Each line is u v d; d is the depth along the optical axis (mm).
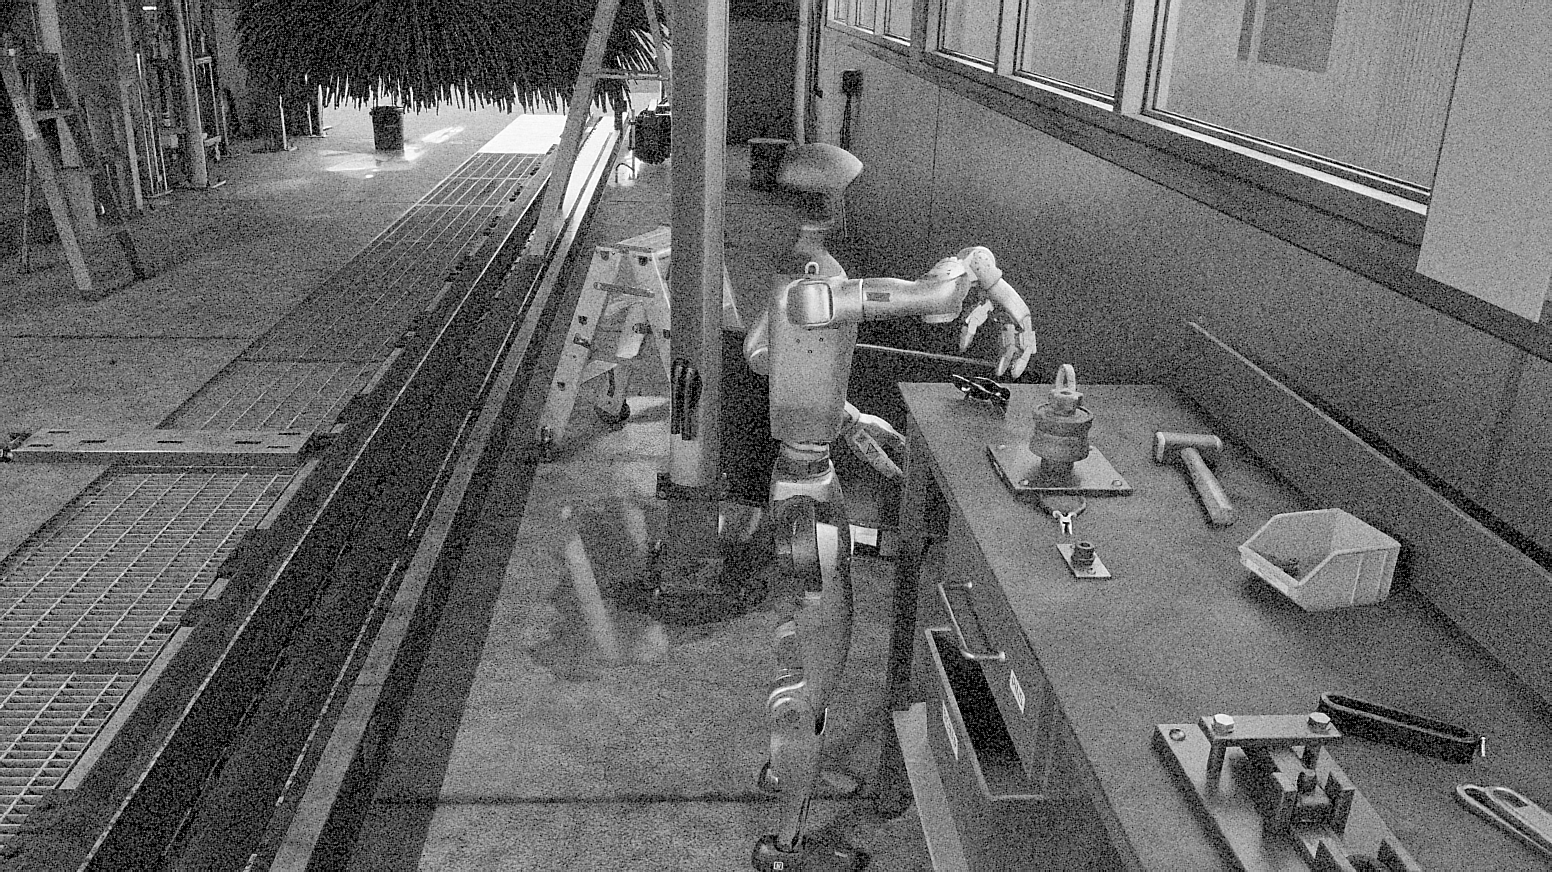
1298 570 1490
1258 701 1220
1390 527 1518
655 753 2601
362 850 2279
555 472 4037
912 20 5563
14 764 2493
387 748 2559
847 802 2465
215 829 2275
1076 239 3239
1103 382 3024
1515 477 1503
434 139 11735
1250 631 1354
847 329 1945
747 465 3635
